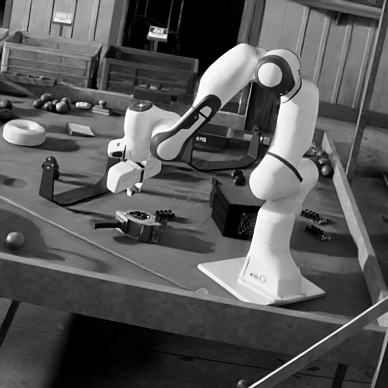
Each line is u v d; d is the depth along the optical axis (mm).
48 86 4228
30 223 2941
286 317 2506
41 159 3513
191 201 3371
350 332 1692
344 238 3289
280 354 3857
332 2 7368
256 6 7392
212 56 9192
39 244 2808
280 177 2606
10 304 3851
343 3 7372
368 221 5547
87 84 5785
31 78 4216
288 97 2582
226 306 2509
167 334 3858
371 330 2499
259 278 2742
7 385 3281
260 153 4059
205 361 3703
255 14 7417
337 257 3115
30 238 2836
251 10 7401
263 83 2535
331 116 7709
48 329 3718
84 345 3654
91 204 3180
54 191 3232
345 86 7619
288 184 2628
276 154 2620
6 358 3451
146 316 2542
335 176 3845
